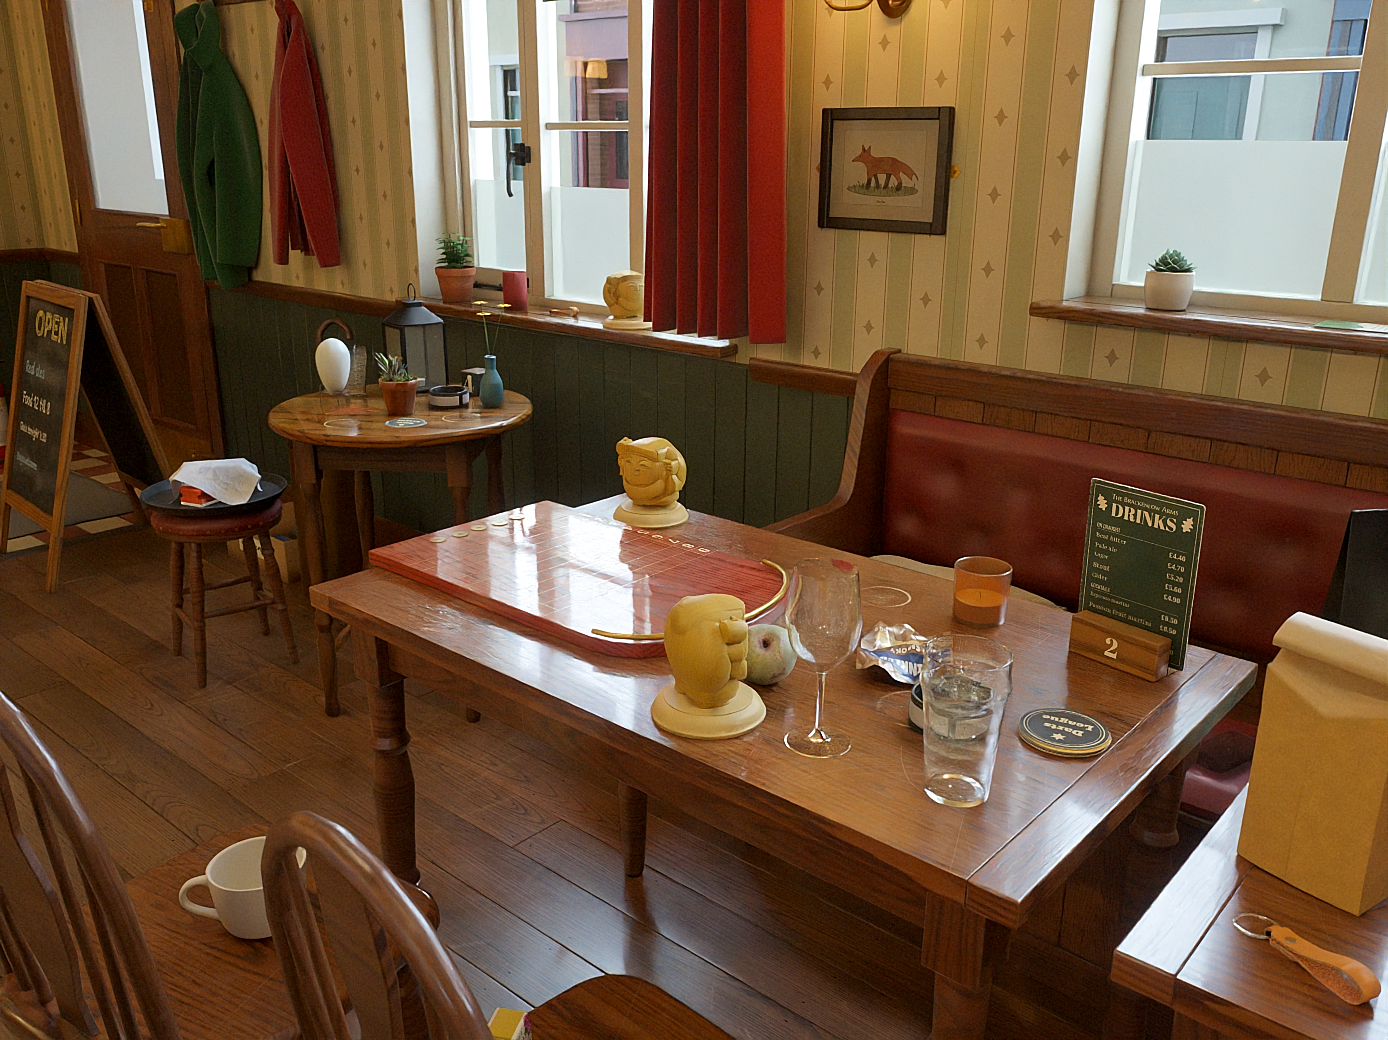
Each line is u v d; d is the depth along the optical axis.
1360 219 1.941
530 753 2.715
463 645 1.485
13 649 3.237
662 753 1.250
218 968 1.341
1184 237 2.162
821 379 2.575
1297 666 0.997
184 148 3.871
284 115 3.480
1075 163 2.120
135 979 1.116
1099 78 2.110
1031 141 2.164
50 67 4.732
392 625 1.550
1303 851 1.002
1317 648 0.969
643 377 2.960
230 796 2.525
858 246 2.458
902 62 2.297
